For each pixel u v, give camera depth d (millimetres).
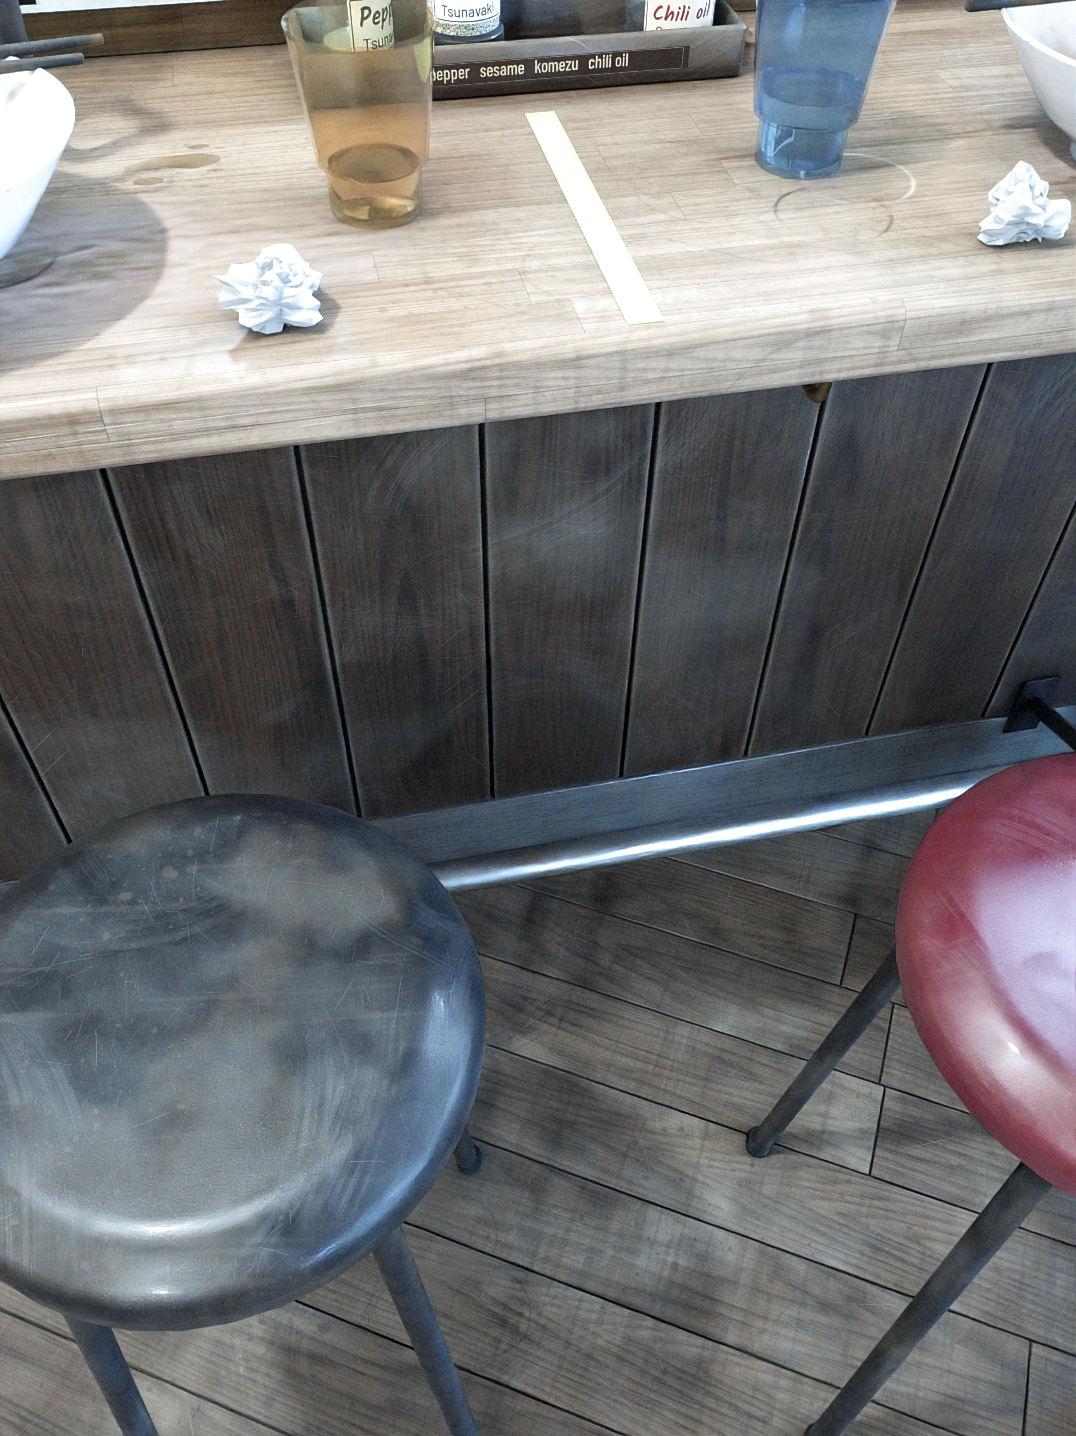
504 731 1262
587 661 1208
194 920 687
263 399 543
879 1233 1169
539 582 1112
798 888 1427
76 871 704
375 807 1311
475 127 708
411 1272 716
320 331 562
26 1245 575
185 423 543
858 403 1035
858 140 701
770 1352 1099
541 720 1261
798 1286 1136
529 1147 1221
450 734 1247
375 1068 627
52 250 609
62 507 943
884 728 1405
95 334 559
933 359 607
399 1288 720
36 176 513
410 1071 627
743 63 774
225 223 629
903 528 1162
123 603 1027
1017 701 1414
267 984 661
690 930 1388
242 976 664
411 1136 612
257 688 1137
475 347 555
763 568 1162
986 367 1037
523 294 586
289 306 549
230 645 1089
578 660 1204
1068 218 607
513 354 555
